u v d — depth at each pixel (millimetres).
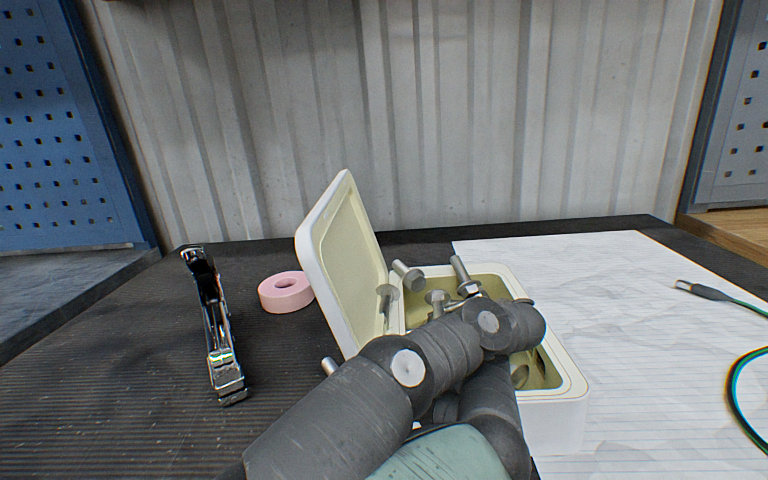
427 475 90
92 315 472
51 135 615
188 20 586
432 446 98
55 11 544
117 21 589
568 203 661
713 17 533
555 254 518
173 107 637
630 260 481
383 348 119
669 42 565
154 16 581
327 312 201
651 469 224
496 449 103
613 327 355
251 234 701
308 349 366
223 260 611
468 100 609
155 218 721
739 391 272
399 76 602
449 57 588
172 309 468
